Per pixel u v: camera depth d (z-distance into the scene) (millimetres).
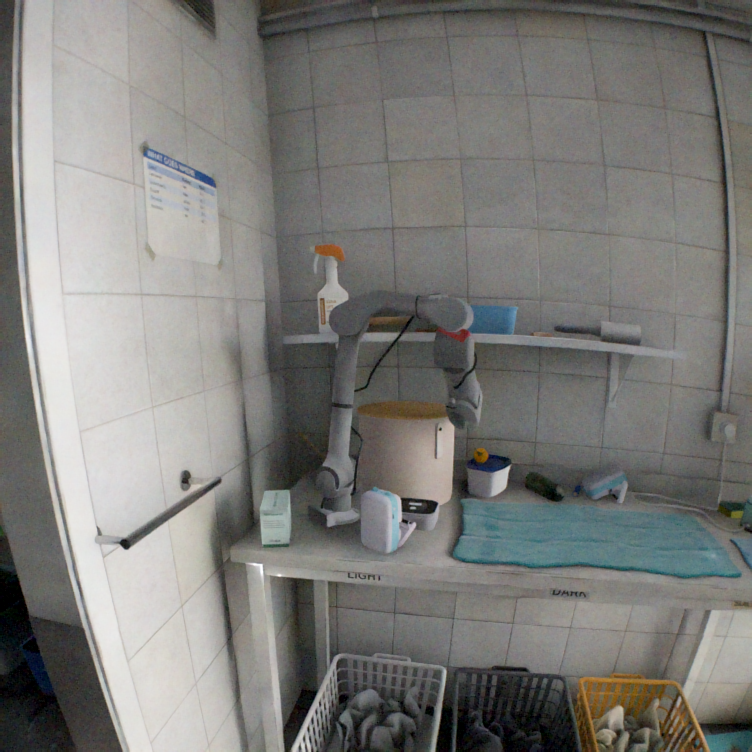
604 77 848
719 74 704
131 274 757
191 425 1004
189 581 1046
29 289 551
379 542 998
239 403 1213
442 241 1204
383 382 1415
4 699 1916
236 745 1342
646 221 984
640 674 1467
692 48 701
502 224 1131
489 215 1133
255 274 1231
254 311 1248
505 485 1314
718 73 699
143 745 878
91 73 552
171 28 695
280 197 1285
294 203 1282
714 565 821
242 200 1108
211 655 1165
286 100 1152
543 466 1335
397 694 1705
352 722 1575
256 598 1139
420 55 987
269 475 1444
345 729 1569
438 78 1005
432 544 1031
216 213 993
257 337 1282
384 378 1410
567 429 1287
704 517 1062
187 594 1041
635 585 818
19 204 509
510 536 1031
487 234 1156
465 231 1173
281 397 1490
